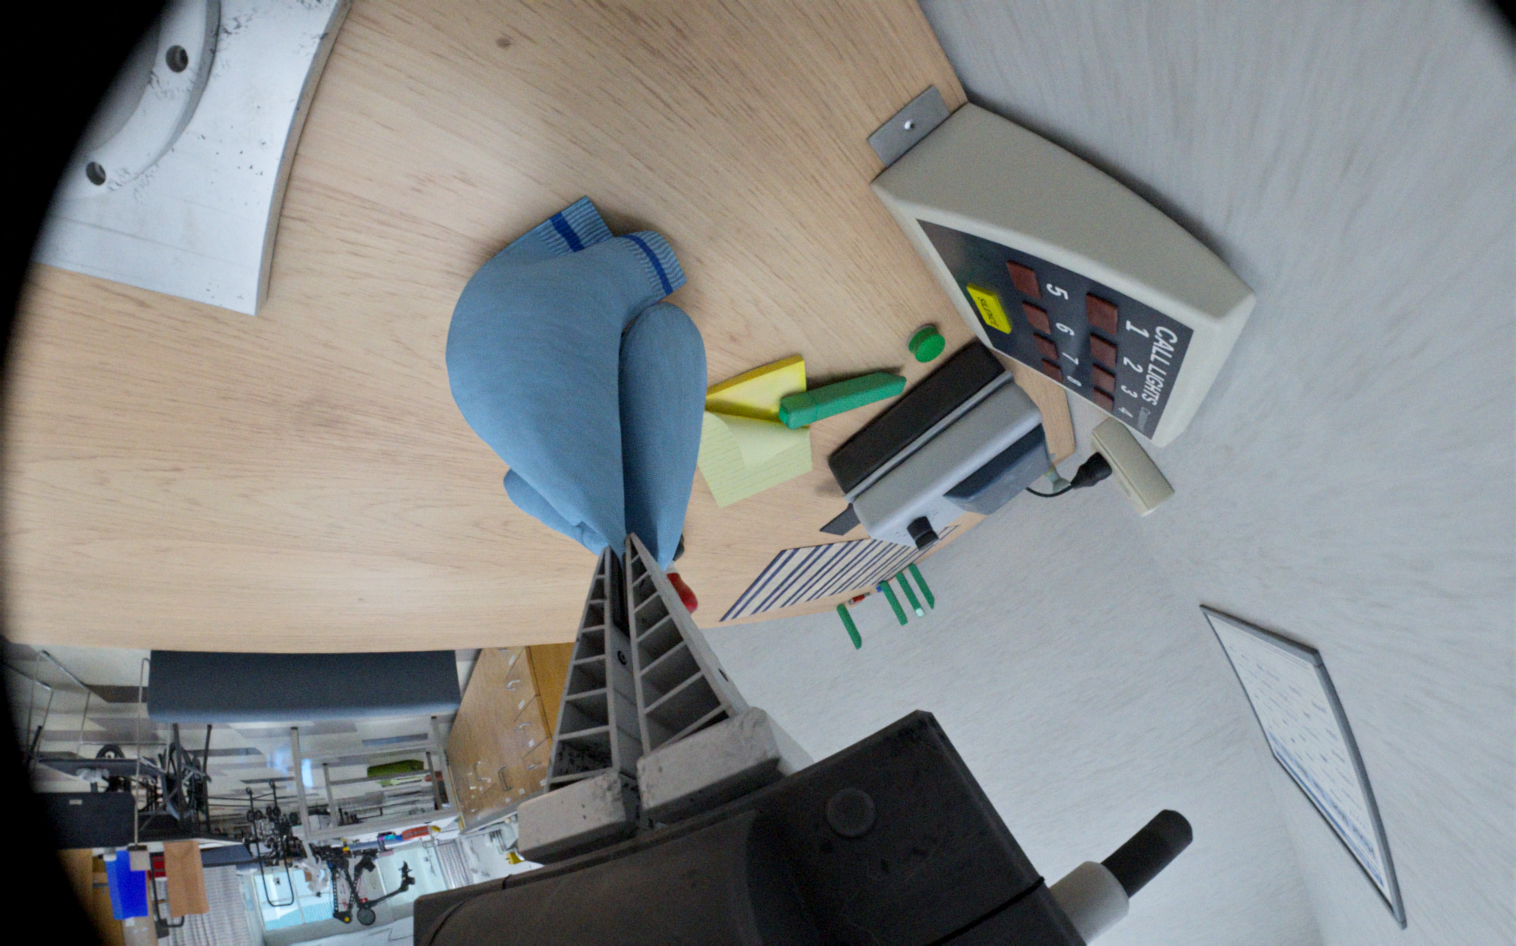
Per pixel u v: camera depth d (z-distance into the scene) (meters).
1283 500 0.181
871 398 0.359
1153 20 0.057
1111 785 0.810
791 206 0.203
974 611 1.059
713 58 0.120
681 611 0.105
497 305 0.126
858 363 0.347
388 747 1.918
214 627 0.155
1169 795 0.727
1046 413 0.629
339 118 0.059
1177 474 0.361
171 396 0.065
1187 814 0.691
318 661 0.281
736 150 0.163
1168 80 0.073
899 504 0.399
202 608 0.138
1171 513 0.470
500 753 1.539
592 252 0.146
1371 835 0.151
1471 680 0.056
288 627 0.220
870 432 0.425
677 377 0.162
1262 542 0.239
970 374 0.376
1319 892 0.349
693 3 0.095
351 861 5.085
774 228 0.211
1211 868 0.621
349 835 1.357
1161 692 0.783
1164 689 0.780
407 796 4.485
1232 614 0.415
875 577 1.008
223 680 0.174
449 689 0.411
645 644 0.091
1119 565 0.873
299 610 0.218
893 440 0.410
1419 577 0.082
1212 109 0.068
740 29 0.112
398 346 0.149
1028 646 0.974
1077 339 0.213
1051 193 0.149
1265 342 0.126
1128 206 0.130
